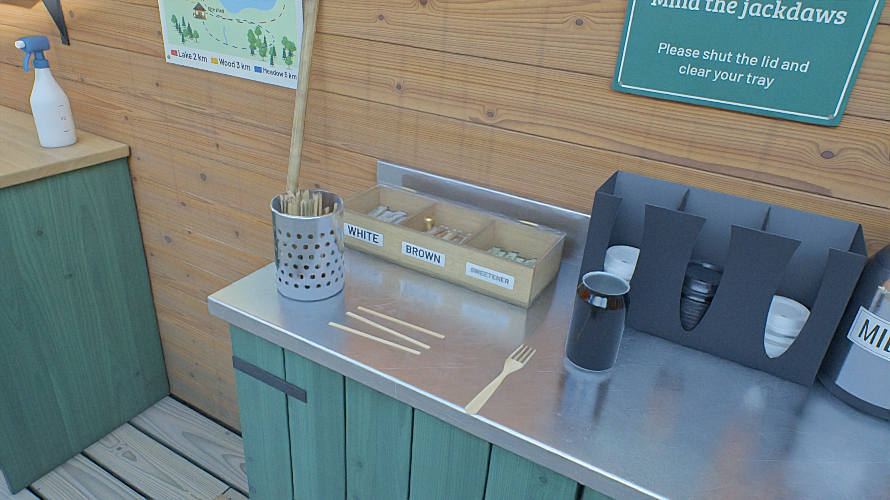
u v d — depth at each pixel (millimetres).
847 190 788
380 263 972
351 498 880
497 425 656
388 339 785
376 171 1177
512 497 707
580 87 915
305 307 840
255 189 1377
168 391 1936
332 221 818
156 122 1469
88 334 1625
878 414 706
